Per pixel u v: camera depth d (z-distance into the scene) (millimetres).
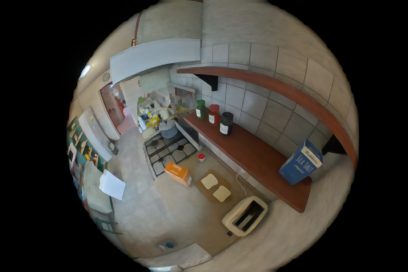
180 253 383
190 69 239
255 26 109
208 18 157
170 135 943
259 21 80
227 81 354
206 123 442
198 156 772
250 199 409
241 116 403
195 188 626
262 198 547
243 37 176
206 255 248
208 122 448
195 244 606
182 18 125
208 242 318
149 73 593
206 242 317
